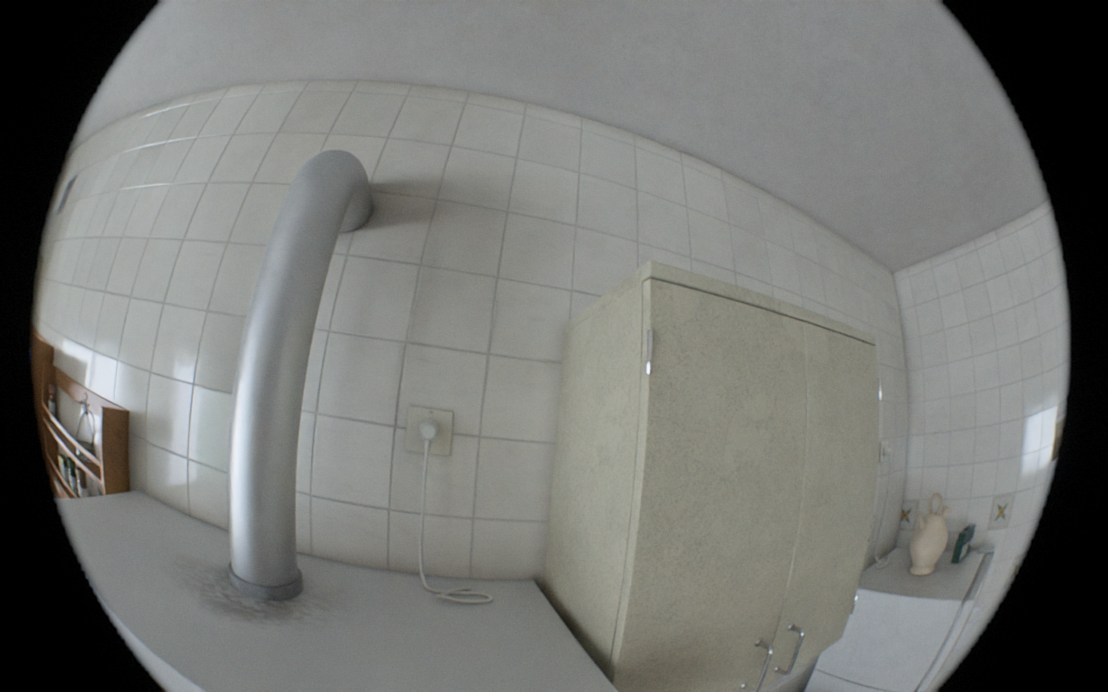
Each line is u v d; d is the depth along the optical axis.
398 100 0.738
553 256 0.766
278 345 0.403
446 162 0.742
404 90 0.748
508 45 0.655
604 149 0.869
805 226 1.083
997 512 0.493
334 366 0.604
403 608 0.426
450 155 0.747
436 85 0.772
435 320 0.674
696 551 0.389
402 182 0.704
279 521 0.370
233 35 0.434
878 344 1.128
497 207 0.753
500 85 0.780
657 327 0.428
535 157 0.806
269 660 0.199
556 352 0.728
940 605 0.385
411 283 0.674
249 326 0.394
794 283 0.991
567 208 0.800
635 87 0.751
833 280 1.078
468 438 0.650
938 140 0.518
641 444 0.403
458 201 0.731
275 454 0.384
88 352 0.372
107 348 0.409
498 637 0.392
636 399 0.430
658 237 0.856
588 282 0.777
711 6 0.480
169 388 0.476
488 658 0.336
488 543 0.620
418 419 0.624
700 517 0.399
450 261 0.703
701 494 0.405
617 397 0.478
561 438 0.664
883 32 0.335
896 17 0.266
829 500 0.474
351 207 0.585
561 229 0.785
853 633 0.657
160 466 0.434
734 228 0.950
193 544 0.347
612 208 0.835
